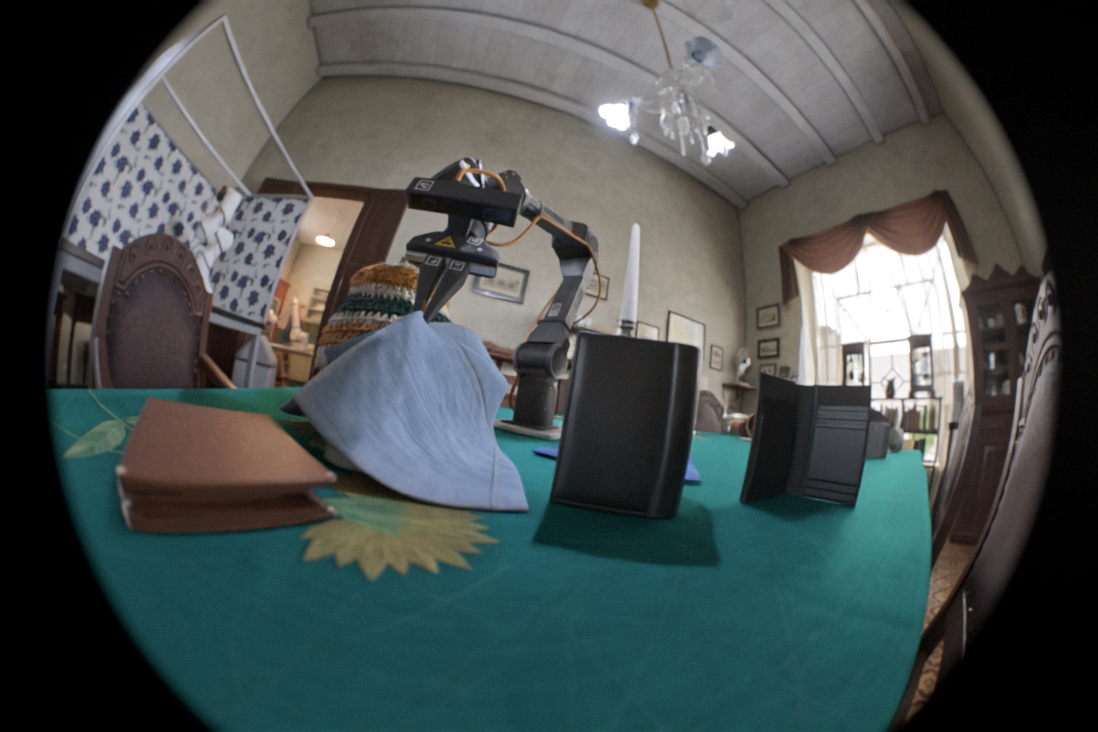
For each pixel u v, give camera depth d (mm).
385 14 1114
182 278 291
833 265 2179
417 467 151
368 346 183
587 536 125
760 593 67
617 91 2417
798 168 2552
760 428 194
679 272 3244
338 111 1928
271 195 1226
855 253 1884
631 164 3164
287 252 1301
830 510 145
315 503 81
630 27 1487
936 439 815
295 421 190
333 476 88
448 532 105
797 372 2423
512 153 2625
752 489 189
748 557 98
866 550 71
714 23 1128
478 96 2523
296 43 891
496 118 2586
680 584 82
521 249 2594
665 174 3365
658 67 1931
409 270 306
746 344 3590
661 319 3083
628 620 63
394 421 162
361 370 164
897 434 579
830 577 62
